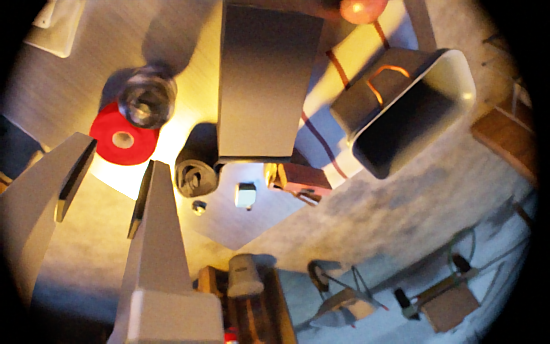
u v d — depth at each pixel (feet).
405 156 1.295
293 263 8.324
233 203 1.862
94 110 1.204
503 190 9.184
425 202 7.915
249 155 1.238
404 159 1.298
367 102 1.238
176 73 1.197
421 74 0.977
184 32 1.089
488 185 8.462
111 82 1.143
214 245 6.704
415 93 1.383
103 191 4.792
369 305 8.693
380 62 1.325
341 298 7.463
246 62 0.954
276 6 1.105
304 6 1.129
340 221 7.364
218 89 1.227
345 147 1.758
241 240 2.177
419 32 1.325
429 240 10.032
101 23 0.974
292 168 1.544
